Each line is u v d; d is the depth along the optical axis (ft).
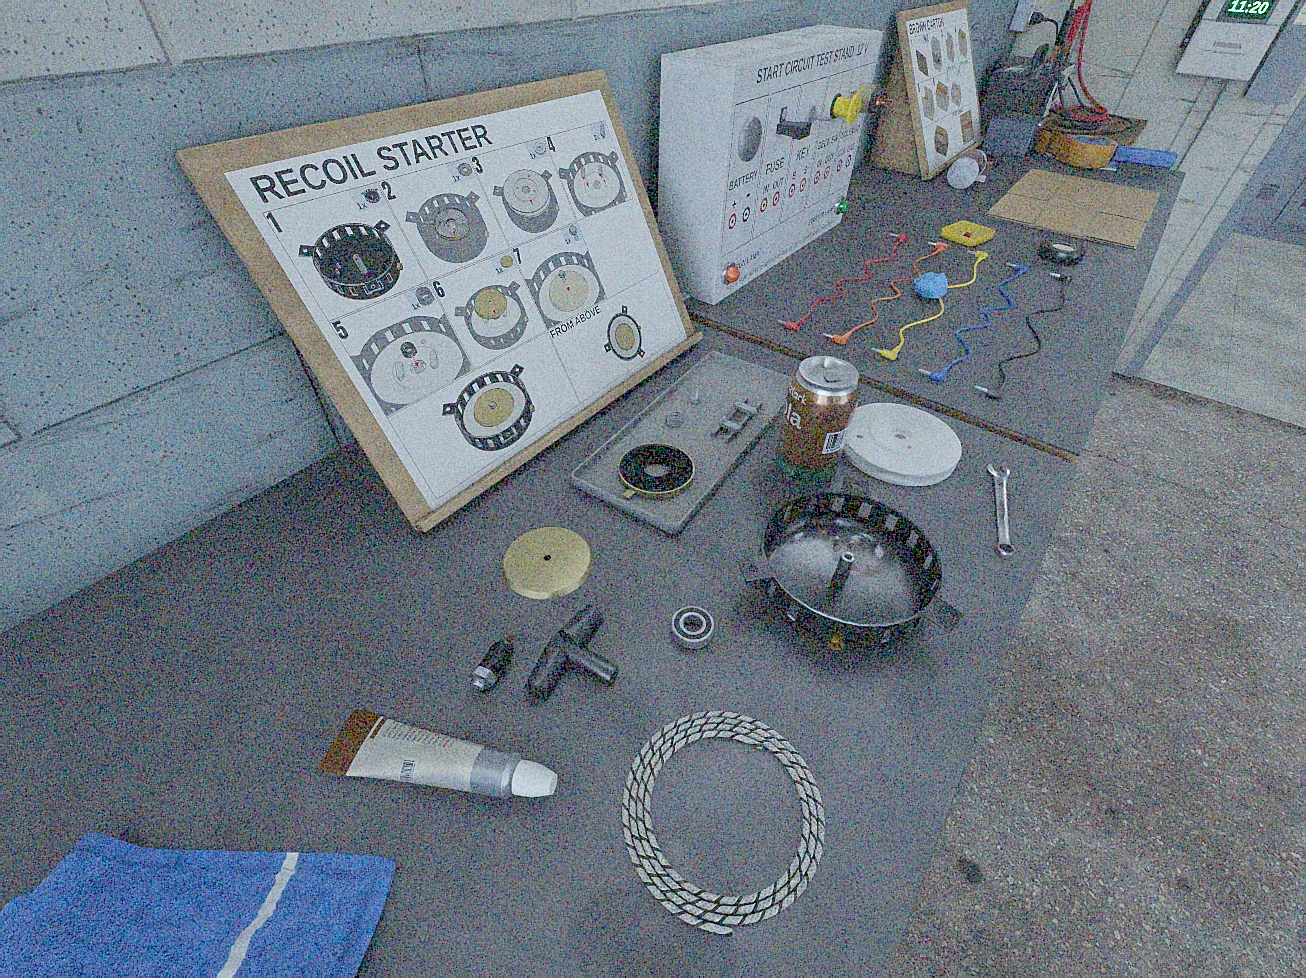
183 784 1.307
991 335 2.842
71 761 1.336
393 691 1.474
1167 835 3.951
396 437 1.764
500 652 1.496
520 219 2.030
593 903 1.166
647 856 1.220
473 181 1.903
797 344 2.738
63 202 1.317
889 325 2.890
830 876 1.209
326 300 1.615
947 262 3.453
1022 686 4.706
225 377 1.733
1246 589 5.461
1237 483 6.521
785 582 1.734
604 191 2.286
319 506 1.924
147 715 1.416
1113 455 6.822
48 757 1.341
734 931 1.139
